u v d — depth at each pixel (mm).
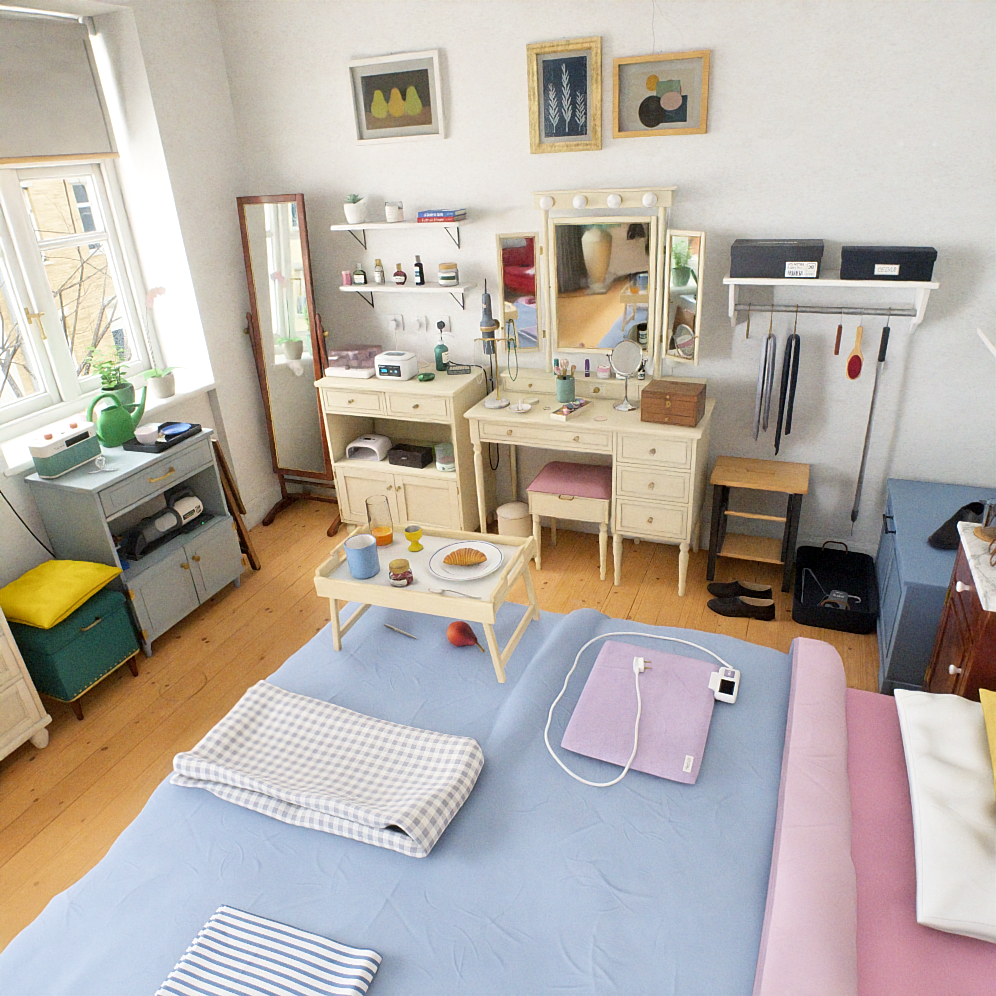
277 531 3856
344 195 3399
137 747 2454
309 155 3380
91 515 2620
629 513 3011
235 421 3718
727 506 3165
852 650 2704
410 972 1170
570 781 1509
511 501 3436
